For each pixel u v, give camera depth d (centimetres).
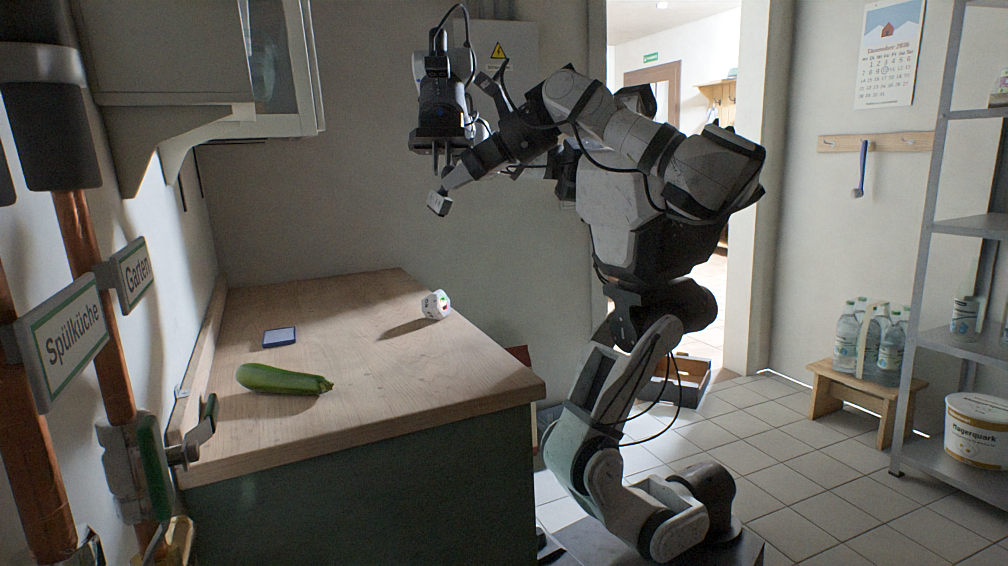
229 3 73.1
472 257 224.8
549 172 139.9
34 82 31.5
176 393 89.0
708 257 132.2
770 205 286.3
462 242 221.7
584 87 86.0
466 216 220.1
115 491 37.8
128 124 74.0
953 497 199.3
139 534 39.6
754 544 156.7
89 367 53.8
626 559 153.1
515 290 235.9
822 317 275.4
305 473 89.5
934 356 231.1
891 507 195.2
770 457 227.6
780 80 271.6
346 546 95.1
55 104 32.1
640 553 142.6
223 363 120.1
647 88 114.6
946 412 207.5
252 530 87.9
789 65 272.0
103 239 64.6
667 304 134.1
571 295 248.0
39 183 32.6
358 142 197.8
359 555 96.4
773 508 197.0
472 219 221.4
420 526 100.2
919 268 193.1
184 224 127.6
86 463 49.5
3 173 22.1
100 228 64.1
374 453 93.7
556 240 239.1
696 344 353.2
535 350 246.2
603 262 130.1
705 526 148.7
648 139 81.6
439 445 98.4
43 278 46.5
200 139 112.2
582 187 127.4
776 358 304.8
